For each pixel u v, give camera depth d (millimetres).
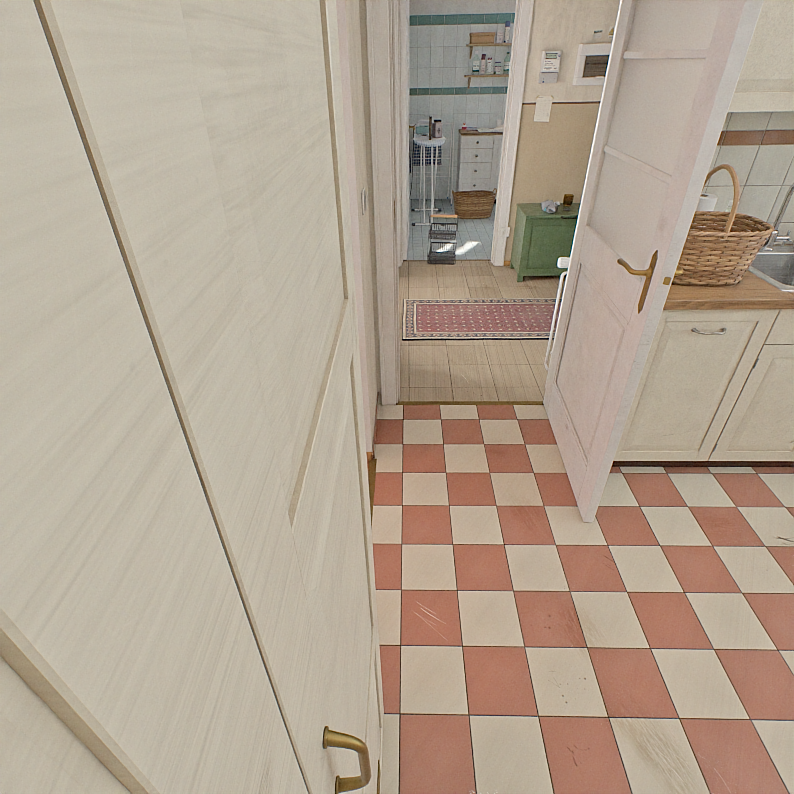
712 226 1882
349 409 575
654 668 1516
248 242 215
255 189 221
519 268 4064
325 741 382
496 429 2505
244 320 201
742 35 1063
